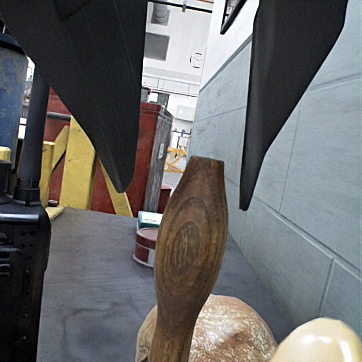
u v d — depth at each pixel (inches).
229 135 50.80
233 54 58.31
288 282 22.46
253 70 3.76
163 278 5.15
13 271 7.03
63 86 4.58
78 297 13.62
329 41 3.32
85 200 41.59
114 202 42.58
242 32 53.06
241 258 22.03
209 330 8.66
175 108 568.97
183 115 558.55
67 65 4.34
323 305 17.59
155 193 70.76
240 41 53.62
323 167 20.28
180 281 5.03
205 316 9.02
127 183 5.88
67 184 41.25
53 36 4.10
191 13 550.97
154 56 555.22
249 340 8.78
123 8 5.19
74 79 4.46
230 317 9.08
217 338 8.49
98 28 4.62
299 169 23.80
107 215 26.74
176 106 568.64
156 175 66.65
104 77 4.89
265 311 15.19
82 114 4.83
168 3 170.38
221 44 76.19
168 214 5.16
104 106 4.96
